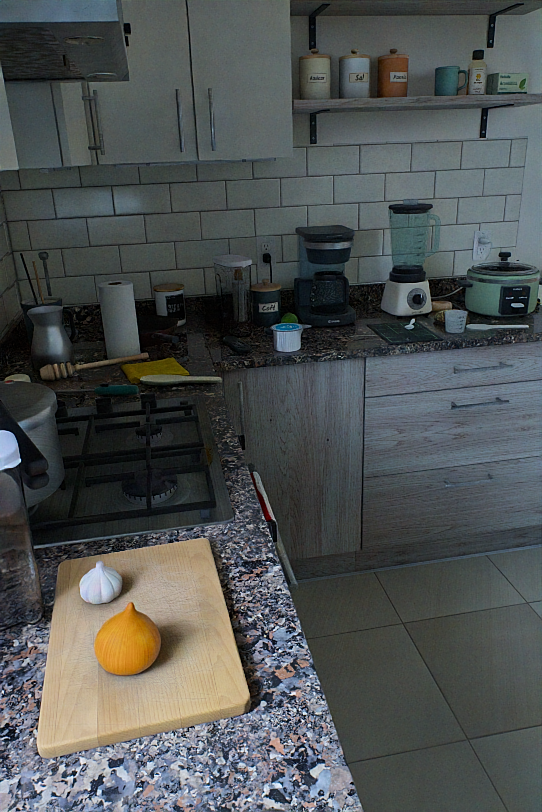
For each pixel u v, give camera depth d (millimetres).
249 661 733
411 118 2281
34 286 2250
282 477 2039
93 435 1345
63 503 1080
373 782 1550
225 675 692
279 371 1905
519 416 2123
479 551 2387
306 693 687
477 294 2160
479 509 2233
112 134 1816
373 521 2168
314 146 2256
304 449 2017
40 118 1279
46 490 1001
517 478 2215
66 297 2284
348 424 2014
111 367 1807
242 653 746
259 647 754
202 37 1770
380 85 2119
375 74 2205
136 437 1327
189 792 584
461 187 2406
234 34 1782
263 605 824
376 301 2477
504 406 2098
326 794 577
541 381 2089
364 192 2345
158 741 637
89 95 1788
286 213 2321
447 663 1899
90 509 1058
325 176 2300
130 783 595
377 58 2188
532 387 2091
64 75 1197
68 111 1361
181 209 2248
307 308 2235
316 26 2117
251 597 840
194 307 2357
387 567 2331
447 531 2242
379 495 2134
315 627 2065
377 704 1768
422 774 1565
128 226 2236
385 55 2073
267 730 644
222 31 1774
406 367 1979
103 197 2187
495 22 2216
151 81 1786
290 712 664
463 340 1937
